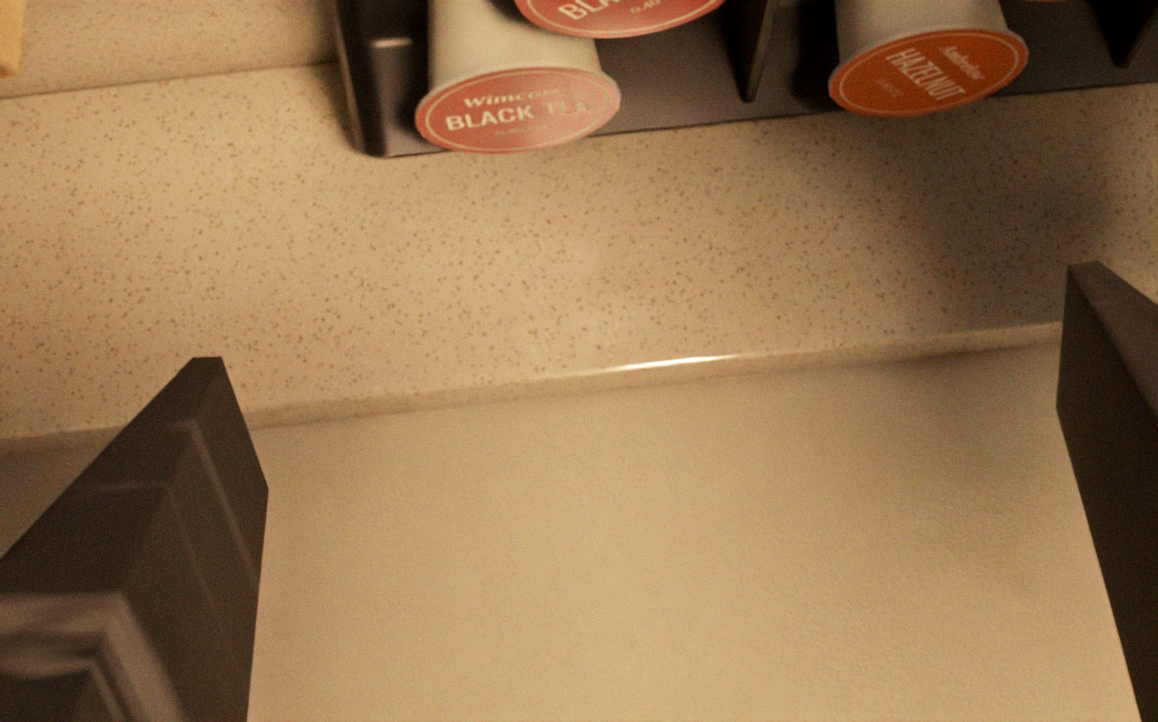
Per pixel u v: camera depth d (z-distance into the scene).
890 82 0.500
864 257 0.545
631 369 0.534
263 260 0.537
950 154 0.556
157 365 0.527
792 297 0.541
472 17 0.476
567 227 0.544
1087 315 0.092
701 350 0.535
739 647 0.537
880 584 0.544
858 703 0.534
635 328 0.536
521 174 0.548
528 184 0.547
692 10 0.448
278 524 0.541
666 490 0.549
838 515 0.549
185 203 0.541
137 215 0.539
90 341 0.528
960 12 0.480
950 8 0.480
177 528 0.090
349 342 0.531
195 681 0.092
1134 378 0.086
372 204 0.543
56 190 0.540
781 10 0.542
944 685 0.537
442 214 0.543
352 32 0.514
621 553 0.543
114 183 0.541
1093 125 0.560
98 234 0.537
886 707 0.534
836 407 0.558
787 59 0.538
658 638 0.537
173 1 0.510
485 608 0.537
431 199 0.544
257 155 0.546
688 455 0.552
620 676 0.533
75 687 0.078
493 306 0.536
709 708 0.532
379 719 0.527
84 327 0.529
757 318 0.539
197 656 0.092
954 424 0.558
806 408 0.557
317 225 0.541
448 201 0.544
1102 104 0.562
